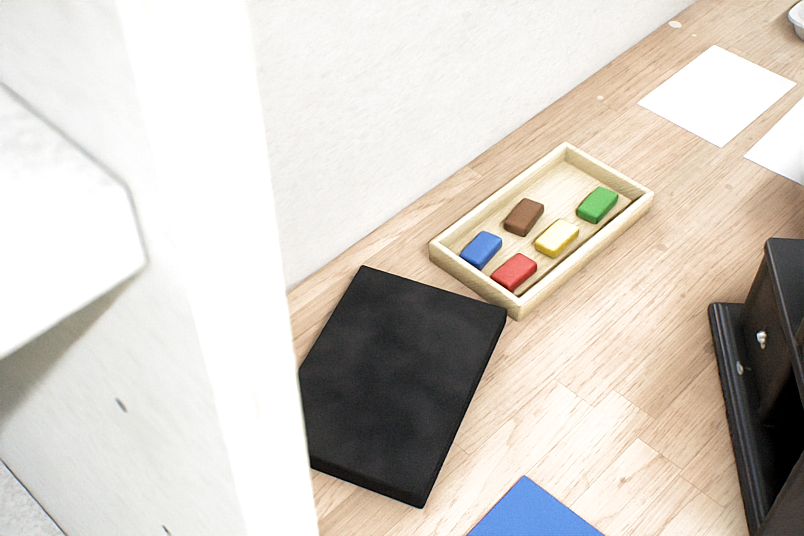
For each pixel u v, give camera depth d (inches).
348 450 30.59
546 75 41.78
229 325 6.93
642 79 44.15
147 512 11.93
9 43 6.40
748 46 45.71
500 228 37.78
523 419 32.25
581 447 31.54
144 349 8.07
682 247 37.32
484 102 39.30
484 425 32.11
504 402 32.70
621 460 31.22
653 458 31.26
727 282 36.14
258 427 7.94
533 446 31.57
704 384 33.14
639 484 30.65
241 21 5.50
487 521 29.71
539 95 42.25
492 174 40.08
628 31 45.11
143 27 5.04
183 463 9.23
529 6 37.97
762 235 37.70
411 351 33.12
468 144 40.12
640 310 35.28
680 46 45.77
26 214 6.05
